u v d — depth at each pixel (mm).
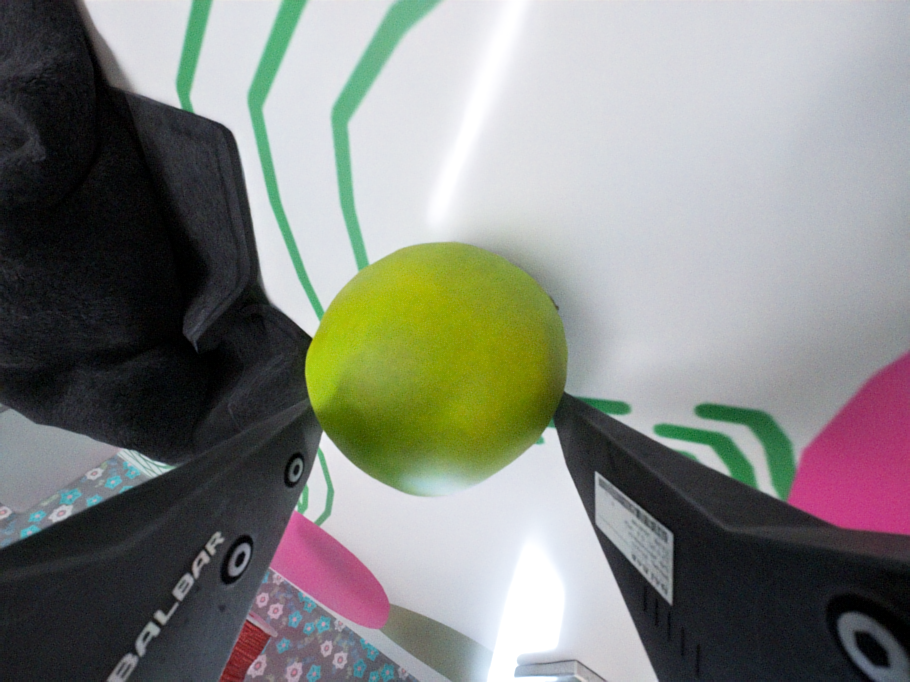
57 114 120
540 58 80
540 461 151
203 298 168
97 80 141
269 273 160
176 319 176
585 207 92
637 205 87
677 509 56
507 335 70
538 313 76
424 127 98
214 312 159
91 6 123
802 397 95
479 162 97
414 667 474
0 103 117
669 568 58
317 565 402
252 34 105
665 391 110
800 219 76
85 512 52
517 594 229
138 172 142
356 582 372
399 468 73
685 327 97
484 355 68
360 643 510
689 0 66
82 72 124
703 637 52
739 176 76
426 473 74
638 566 66
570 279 104
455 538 223
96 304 142
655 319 100
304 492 293
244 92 116
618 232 92
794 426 99
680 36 69
